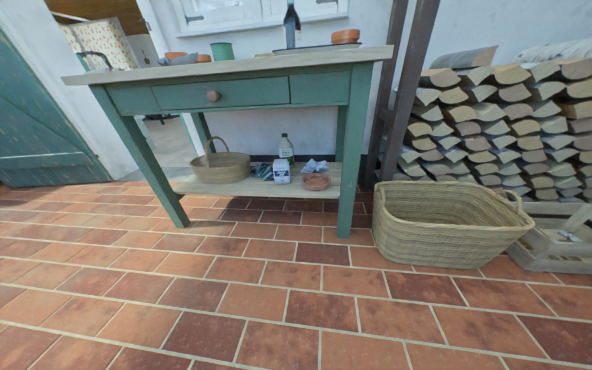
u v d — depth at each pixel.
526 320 0.548
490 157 0.745
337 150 1.090
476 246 0.612
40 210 1.262
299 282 0.696
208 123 1.206
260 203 1.165
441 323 0.556
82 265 0.835
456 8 0.761
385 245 0.726
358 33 0.753
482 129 0.709
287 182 0.920
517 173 0.835
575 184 0.757
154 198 1.303
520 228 0.545
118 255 0.868
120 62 3.401
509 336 0.519
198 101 0.604
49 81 1.213
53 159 1.425
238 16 0.912
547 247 0.606
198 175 0.982
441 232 0.596
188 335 0.571
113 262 0.836
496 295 0.613
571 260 0.666
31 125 1.281
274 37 0.901
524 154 0.729
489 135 0.738
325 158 1.223
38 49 1.164
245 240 0.900
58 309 0.669
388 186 0.841
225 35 0.924
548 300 0.591
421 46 0.571
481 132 0.776
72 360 0.535
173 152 2.207
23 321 0.638
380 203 0.693
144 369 0.508
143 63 4.820
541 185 0.781
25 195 1.473
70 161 1.438
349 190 0.708
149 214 1.141
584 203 0.741
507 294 0.614
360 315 0.588
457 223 0.850
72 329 0.606
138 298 0.682
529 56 0.720
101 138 1.502
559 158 0.717
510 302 0.593
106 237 0.982
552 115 0.677
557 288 0.620
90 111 1.428
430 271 0.701
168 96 0.608
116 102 0.649
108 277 0.769
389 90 0.889
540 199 0.826
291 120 1.118
